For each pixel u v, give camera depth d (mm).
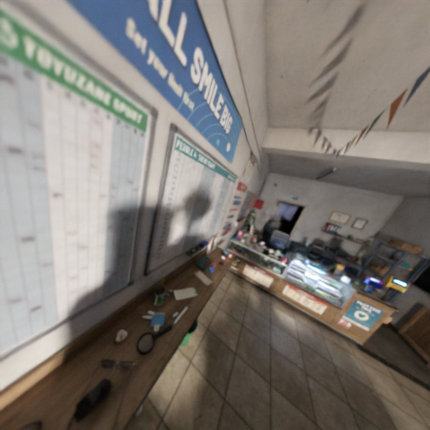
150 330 682
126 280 632
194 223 1036
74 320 498
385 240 3464
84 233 403
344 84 1091
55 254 362
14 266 305
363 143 1552
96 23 284
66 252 382
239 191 1952
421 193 2917
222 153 1023
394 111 723
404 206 3357
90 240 426
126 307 705
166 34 403
